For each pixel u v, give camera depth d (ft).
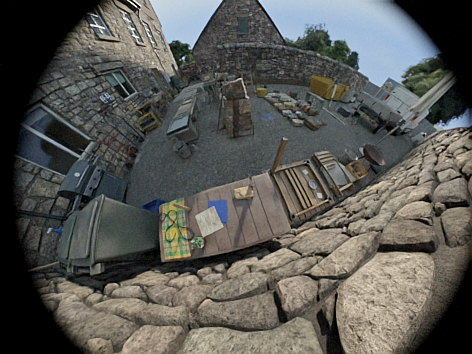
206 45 10.644
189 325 0.463
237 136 5.852
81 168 1.782
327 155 4.696
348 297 0.309
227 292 0.867
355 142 5.856
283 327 0.331
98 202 1.014
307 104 7.274
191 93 13.096
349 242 0.859
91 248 0.621
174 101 12.174
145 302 0.621
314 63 9.435
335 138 5.958
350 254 0.687
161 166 5.374
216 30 8.420
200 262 2.337
